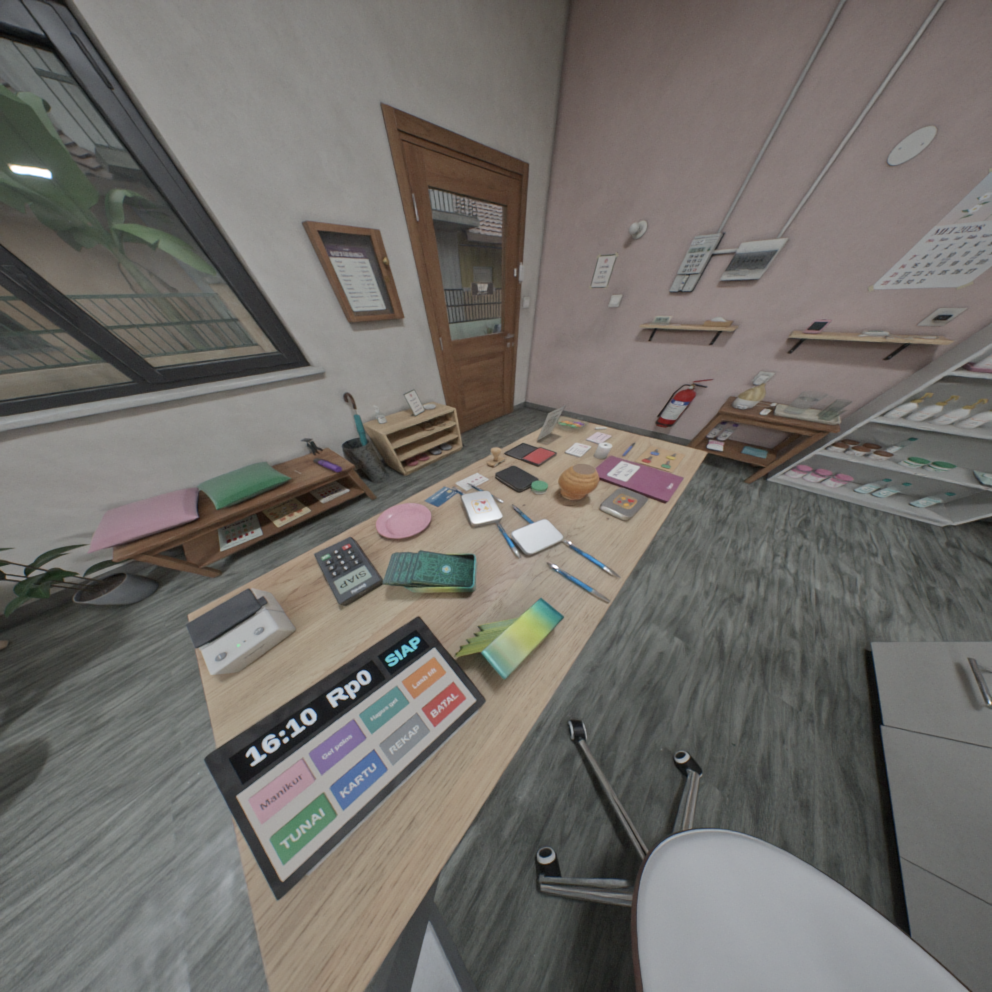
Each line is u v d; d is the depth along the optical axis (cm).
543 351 250.6
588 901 54.5
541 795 72.6
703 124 118.7
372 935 19.9
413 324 159.4
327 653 35.8
